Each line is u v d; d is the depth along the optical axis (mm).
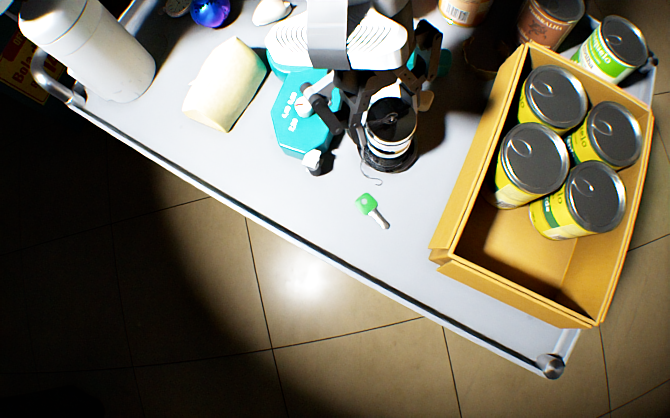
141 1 535
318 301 1260
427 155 439
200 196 1384
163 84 504
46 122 1570
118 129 500
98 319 1343
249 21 507
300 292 1273
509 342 386
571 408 1069
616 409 1036
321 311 1253
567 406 1073
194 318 1299
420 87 347
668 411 985
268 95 479
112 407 1266
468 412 1123
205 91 420
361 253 427
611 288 288
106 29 386
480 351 1160
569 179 320
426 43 308
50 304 1383
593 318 291
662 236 1135
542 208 370
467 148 435
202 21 477
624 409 1029
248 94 466
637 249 1142
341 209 439
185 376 1261
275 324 1262
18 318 1392
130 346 1306
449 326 378
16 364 1352
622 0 1337
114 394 1276
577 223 312
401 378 1177
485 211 412
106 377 1293
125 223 1404
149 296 1335
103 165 1470
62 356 1332
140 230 1390
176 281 1333
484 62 453
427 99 422
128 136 494
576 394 1077
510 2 467
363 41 198
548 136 330
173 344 1289
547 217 362
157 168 1431
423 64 343
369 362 1200
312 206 444
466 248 407
